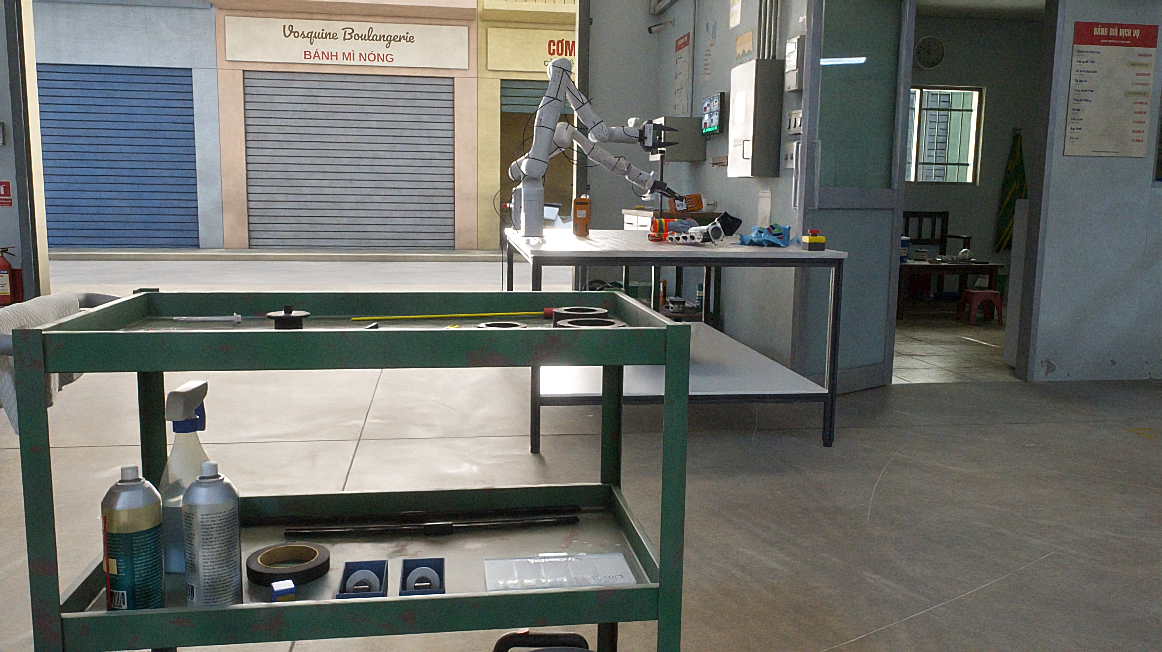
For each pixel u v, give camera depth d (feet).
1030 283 15.985
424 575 3.801
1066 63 15.397
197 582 3.574
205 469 3.587
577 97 12.529
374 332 3.379
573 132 13.814
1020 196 27.722
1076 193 15.758
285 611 3.474
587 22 24.979
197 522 3.538
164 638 3.419
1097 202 15.841
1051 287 15.934
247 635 3.465
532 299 4.778
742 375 12.411
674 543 3.663
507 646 4.818
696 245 12.316
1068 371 16.213
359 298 4.642
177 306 4.514
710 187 20.868
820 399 11.559
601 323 3.896
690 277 22.577
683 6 23.085
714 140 20.545
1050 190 15.676
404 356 3.408
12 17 22.834
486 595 3.590
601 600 3.663
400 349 3.402
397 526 4.569
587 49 25.080
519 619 3.622
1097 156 15.721
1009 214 27.558
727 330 19.689
